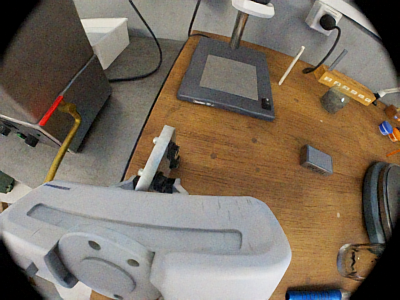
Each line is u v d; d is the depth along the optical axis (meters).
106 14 0.425
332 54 0.391
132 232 0.076
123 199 0.102
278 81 0.359
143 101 0.347
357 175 0.259
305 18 0.331
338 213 0.219
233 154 0.252
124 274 0.056
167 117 0.272
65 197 0.093
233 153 0.253
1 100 0.113
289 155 0.262
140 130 0.312
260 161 0.251
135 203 0.099
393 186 0.198
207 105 0.284
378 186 0.211
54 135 0.204
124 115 0.325
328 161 0.242
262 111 0.276
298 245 0.193
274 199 0.224
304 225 0.207
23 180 0.232
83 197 0.097
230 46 0.366
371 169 0.250
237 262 0.050
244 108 0.274
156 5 0.393
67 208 0.082
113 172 0.268
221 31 0.444
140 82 0.375
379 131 0.343
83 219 0.079
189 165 0.237
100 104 0.311
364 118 0.356
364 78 0.408
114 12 0.419
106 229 0.057
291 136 0.282
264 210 0.092
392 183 0.201
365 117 0.359
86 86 0.252
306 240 0.196
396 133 0.314
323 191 0.236
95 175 0.261
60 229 0.064
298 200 0.226
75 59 0.204
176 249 0.065
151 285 0.060
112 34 0.354
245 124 0.282
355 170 0.264
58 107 0.197
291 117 0.306
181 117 0.275
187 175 0.229
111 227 0.077
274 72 0.375
